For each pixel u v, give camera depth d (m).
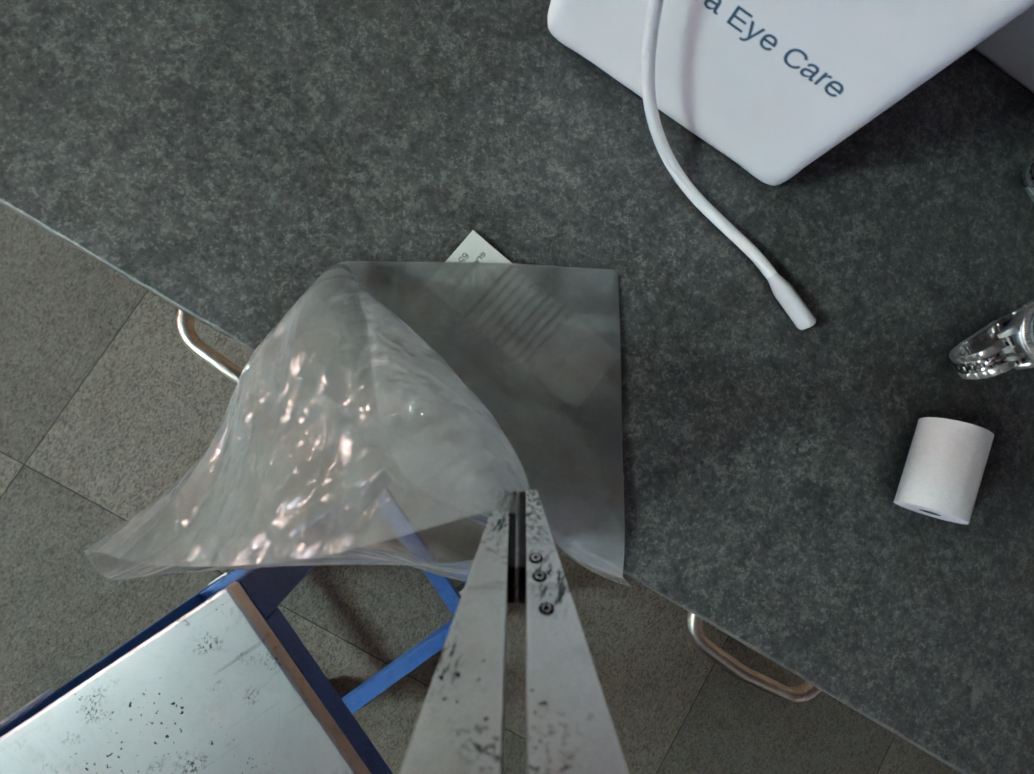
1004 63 0.398
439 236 0.338
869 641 0.365
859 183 0.379
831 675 0.360
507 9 0.350
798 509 0.362
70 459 1.116
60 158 0.310
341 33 0.335
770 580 0.357
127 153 0.315
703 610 0.350
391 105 0.337
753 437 0.360
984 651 0.376
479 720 0.105
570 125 0.353
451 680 0.112
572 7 0.320
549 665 0.115
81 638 1.104
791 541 0.360
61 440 1.115
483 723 0.104
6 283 1.114
